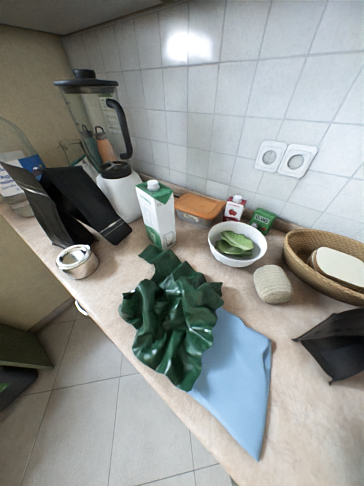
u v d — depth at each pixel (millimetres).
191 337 294
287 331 321
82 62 636
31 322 1053
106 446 759
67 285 399
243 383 257
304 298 371
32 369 932
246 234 467
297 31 299
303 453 213
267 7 303
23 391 899
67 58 671
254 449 211
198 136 533
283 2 289
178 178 700
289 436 224
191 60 422
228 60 379
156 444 763
